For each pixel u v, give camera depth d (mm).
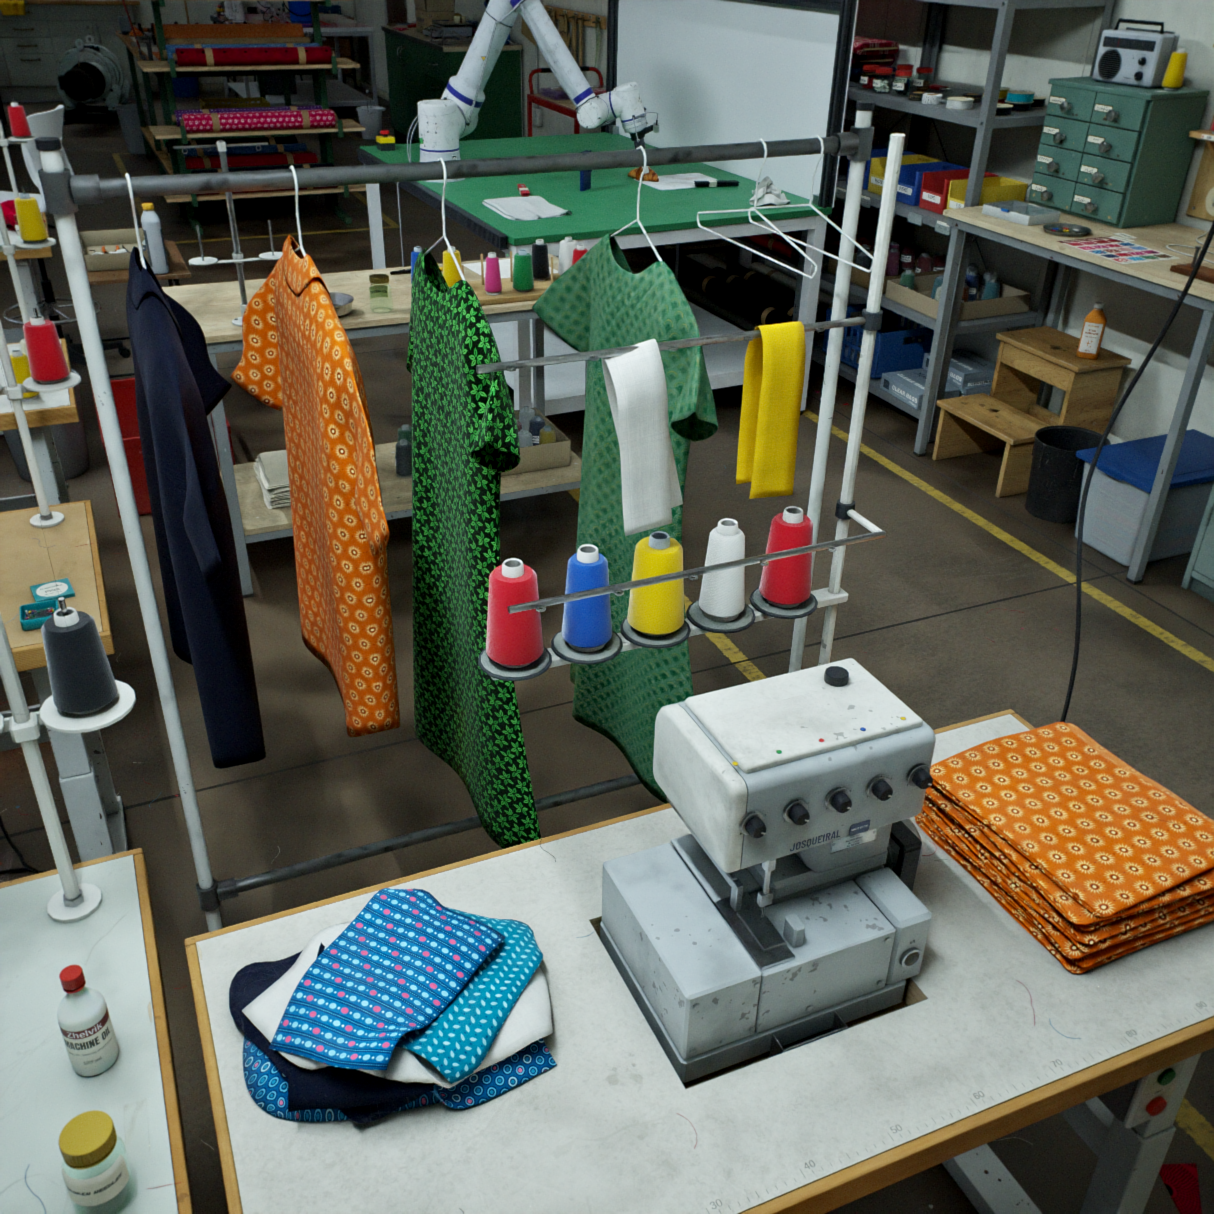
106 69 10825
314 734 2928
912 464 4441
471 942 1246
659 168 5087
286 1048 1145
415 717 2315
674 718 1208
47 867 2514
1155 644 3354
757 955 1209
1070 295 4436
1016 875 1377
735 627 1317
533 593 1200
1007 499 4181
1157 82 3764
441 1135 1139
